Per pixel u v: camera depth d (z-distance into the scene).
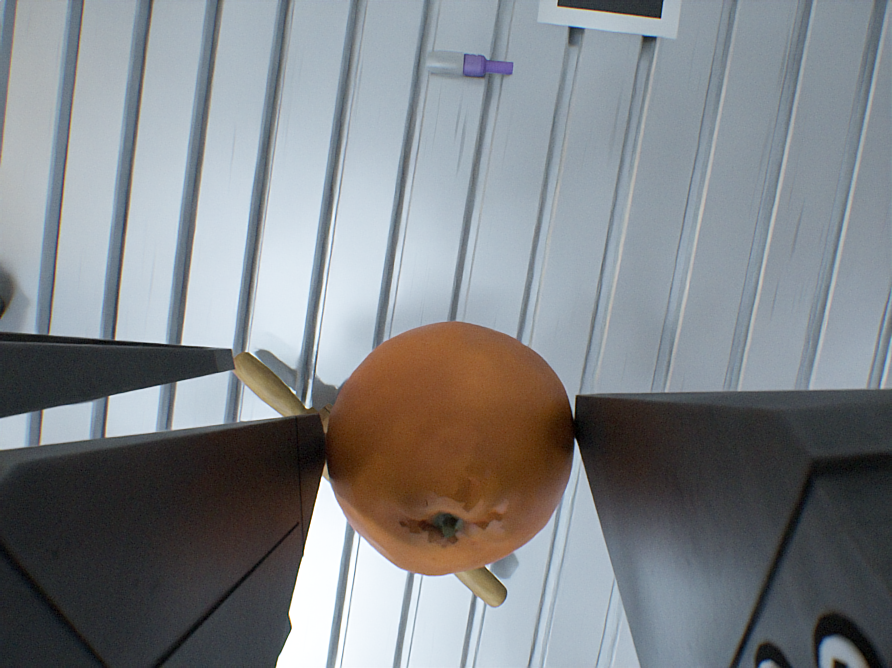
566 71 0.358
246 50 0.352
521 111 0.349
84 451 0.053
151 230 0.364
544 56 0.346
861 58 0.339
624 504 0.093
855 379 0.356
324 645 0.384
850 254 0.350
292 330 0.366
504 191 0.354
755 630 0.050
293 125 0.355
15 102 0.360
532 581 0.375
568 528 0.372
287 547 0.104
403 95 0.351
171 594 0.065
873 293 0.351
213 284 0.365
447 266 0.359
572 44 0.356
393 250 0.371
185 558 0.068
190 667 0.067
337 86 0.352
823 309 0.356
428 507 0.108
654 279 0.355
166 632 0.063
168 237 0.364
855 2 0.337
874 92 0.341
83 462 0.052
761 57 0.341
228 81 0.354
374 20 0.348
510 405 0.113
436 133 0.352
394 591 0.379
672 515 0.069
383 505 0.113
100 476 0.054
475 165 0.365
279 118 0.355
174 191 0.361
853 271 0.350
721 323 0.356
